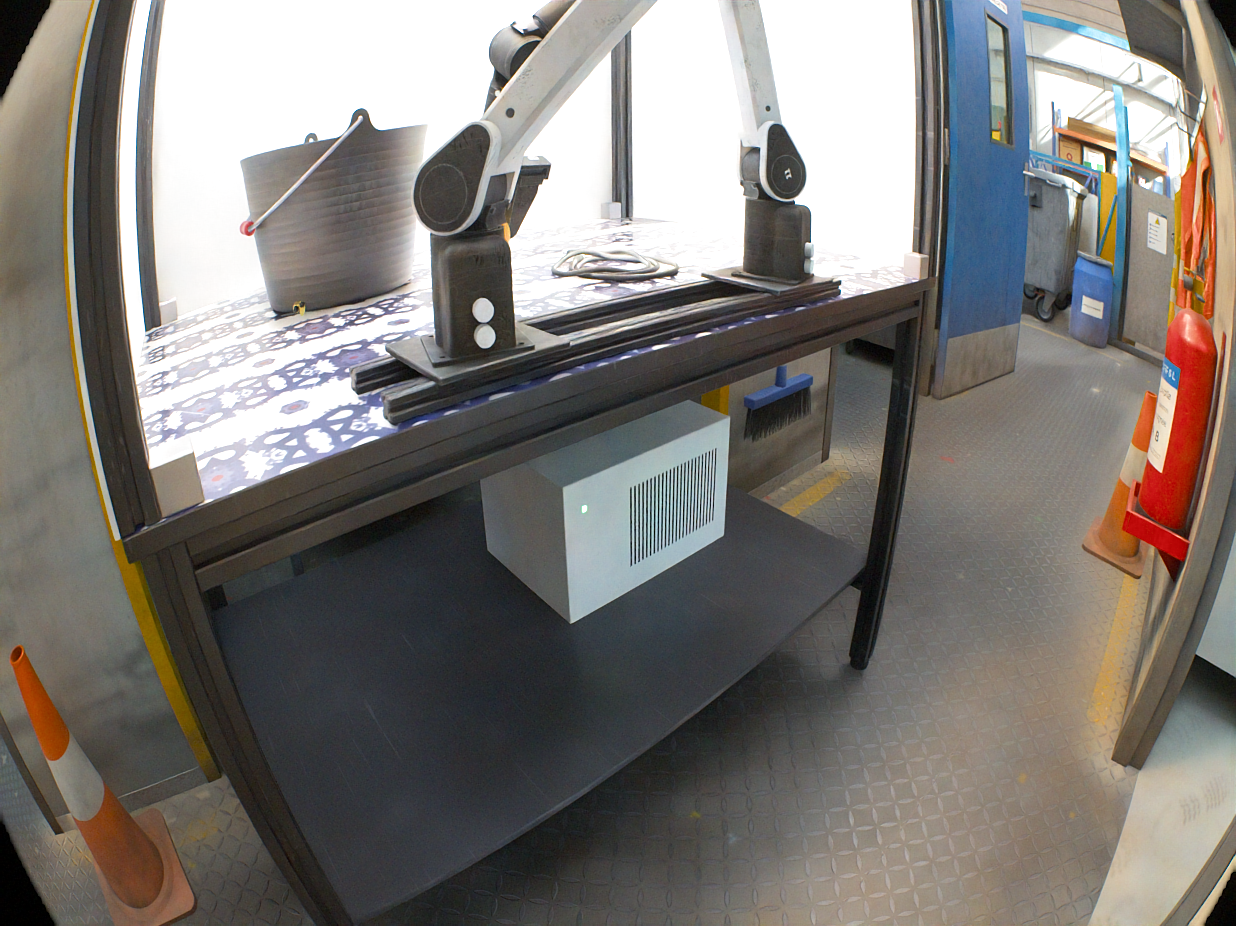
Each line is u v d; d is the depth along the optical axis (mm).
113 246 281
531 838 1030
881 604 1327
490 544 1358
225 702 426
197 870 811
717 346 703
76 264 260
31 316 583
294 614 1158
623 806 1098
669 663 1083
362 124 765
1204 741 881
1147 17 956
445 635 1137
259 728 888
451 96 1267
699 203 1481
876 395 2872
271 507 428
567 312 684
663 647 1119
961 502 2014
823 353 2104
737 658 1088
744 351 754
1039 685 1247
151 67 739
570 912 900
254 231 807
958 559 1730
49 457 670
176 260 956
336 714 944
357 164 788
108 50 223
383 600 1218
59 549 708
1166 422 910
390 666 1057
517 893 927
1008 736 1136
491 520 1324
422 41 1173
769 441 2014
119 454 327
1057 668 1282
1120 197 3632
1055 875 797
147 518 346
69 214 244
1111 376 3359
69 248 252
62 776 557
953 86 2287
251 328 815
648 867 981
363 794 812
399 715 959
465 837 770
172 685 925
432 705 985
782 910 886
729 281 811
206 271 1012
